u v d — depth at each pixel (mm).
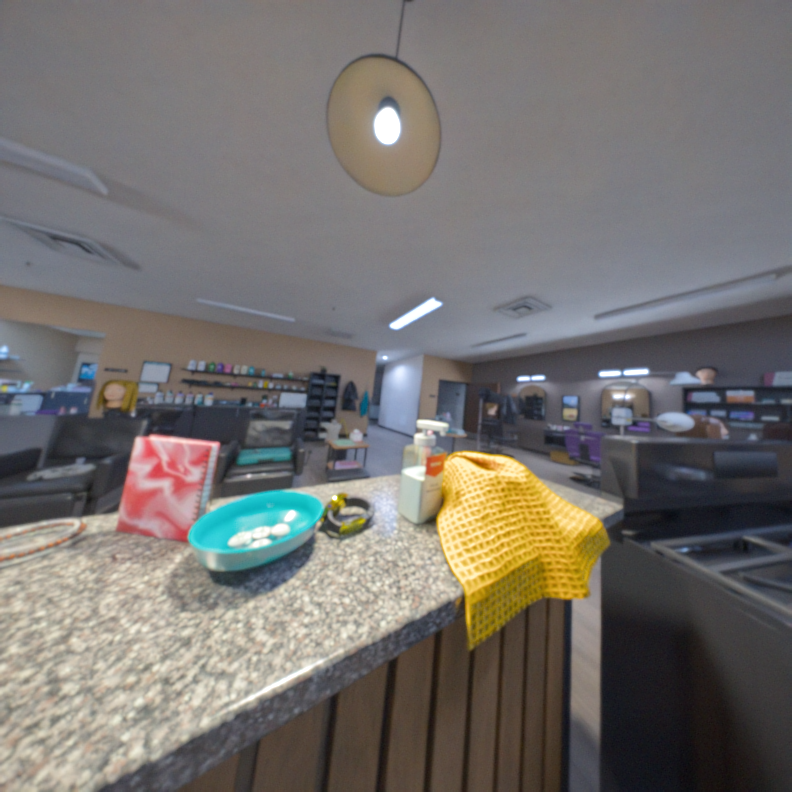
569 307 2594
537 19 684
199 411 3542
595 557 295
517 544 247
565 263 1817
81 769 94
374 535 266
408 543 255
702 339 2938
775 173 1068
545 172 1126
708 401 2693
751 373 2593
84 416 2202
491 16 683
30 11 725
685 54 733
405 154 627
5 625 147
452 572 215
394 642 159
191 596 175
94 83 891
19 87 917
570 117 908
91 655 133
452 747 265
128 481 252
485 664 299
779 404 2361
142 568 199
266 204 1418
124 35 763
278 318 3453
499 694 317
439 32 719
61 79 885
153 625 152
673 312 2565
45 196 1458
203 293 2807
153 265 2220
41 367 5057
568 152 1032
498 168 1120
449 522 261
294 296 2737
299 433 4262
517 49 743
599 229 1458
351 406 5017
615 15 669
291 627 156
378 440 4955
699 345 2952
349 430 5167
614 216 1355
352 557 228
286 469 1852
